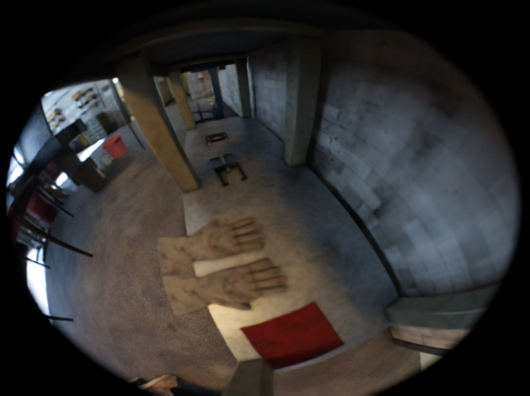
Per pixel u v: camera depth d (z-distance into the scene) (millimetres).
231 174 631
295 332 263
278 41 283
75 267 457
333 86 315
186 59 425
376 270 358
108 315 320
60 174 1704
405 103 166
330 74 286
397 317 201
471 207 108
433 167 184
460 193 132
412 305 186
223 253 407
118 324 303
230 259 412
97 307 327
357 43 116
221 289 339
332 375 180
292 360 192
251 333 265
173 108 2718
